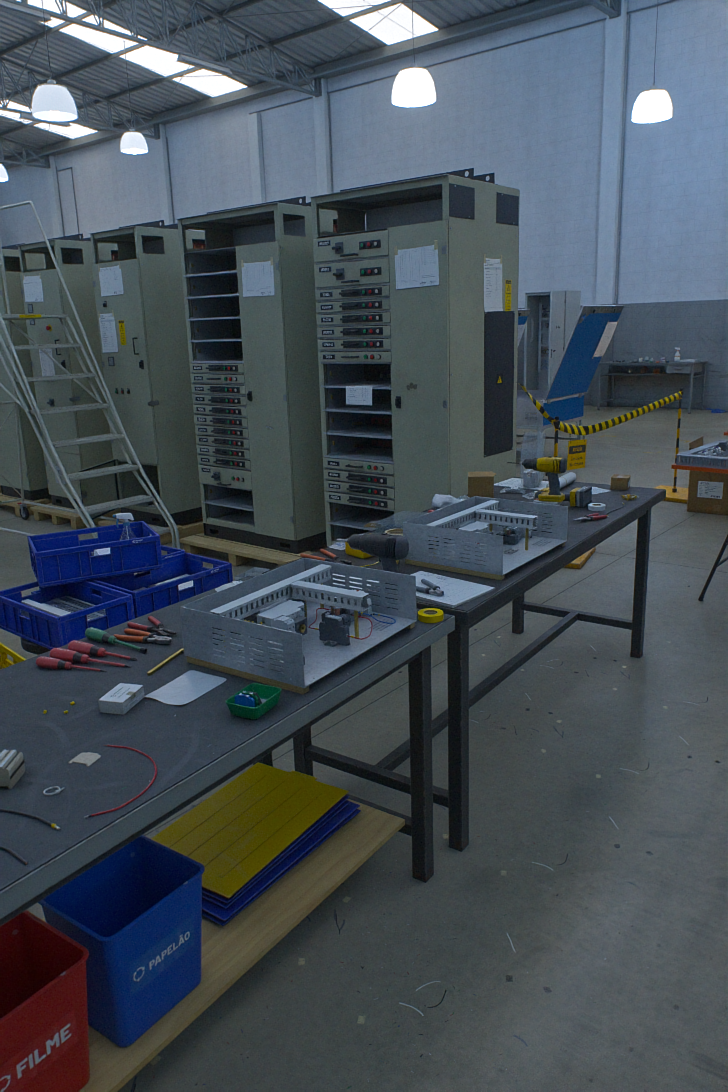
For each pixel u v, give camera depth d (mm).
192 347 6039
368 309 4887
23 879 1278
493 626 4613
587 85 14608
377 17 15613
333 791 2537
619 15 13875
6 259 7973
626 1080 1849
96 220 24278
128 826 1441
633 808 2867
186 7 15606
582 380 9782
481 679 3938
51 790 1518
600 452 10373
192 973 1870
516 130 15609
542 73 15064
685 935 2274
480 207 4660
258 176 19733
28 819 1430
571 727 3448
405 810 2901
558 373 9157
